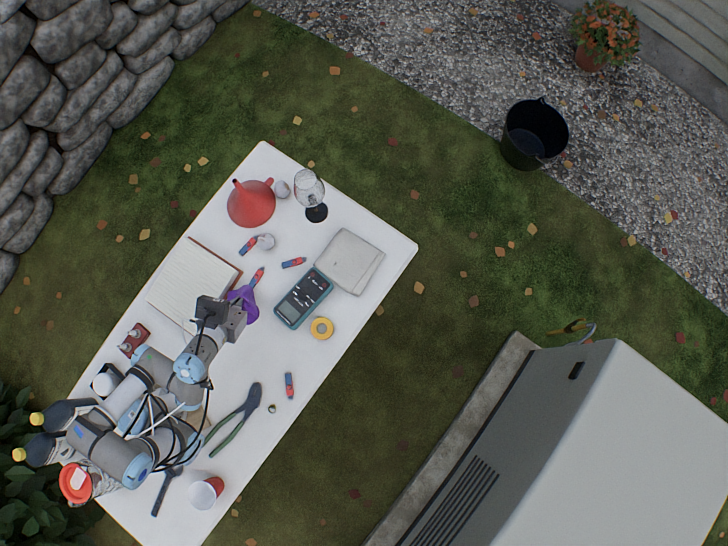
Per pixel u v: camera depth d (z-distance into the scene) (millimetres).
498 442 1430
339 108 2154
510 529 970
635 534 954
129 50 1833
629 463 1002
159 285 1145
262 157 1278
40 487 1337
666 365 1848
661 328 1891
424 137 2115
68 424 975
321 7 2326
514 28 2298
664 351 1864
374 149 2098
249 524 1691
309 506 1715
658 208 2037
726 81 1947
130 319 1162
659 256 1975
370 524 1698
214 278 1151
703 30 1816
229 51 2253
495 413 1671
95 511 1610
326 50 2246
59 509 1352
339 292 1183
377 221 1230
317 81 2195
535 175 2071
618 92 2205
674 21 1898
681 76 2157
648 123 2160
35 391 1808
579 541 956
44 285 1936
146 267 1959
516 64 2232
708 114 2191
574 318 1906
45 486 1574
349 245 1189
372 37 2267
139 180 2067
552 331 1811
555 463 1008
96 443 667
